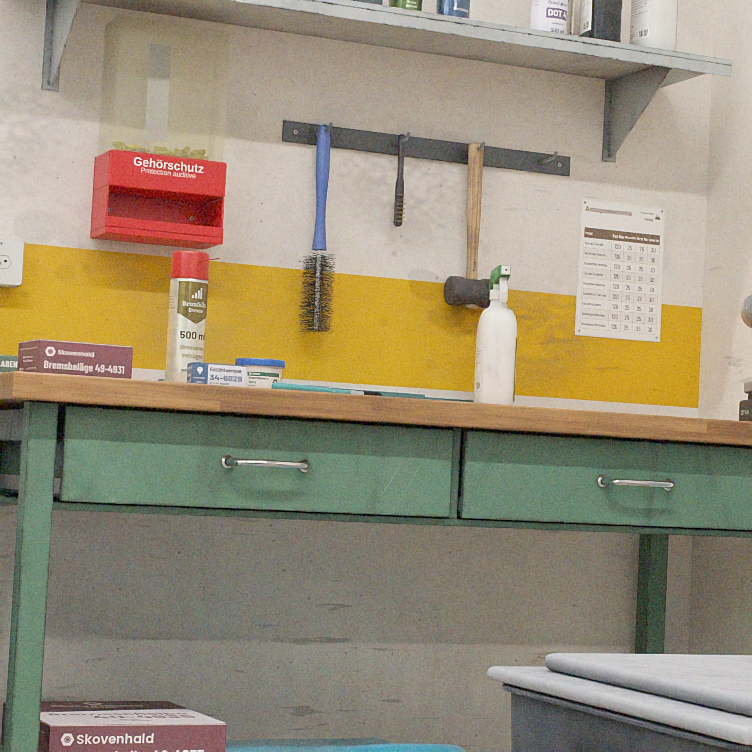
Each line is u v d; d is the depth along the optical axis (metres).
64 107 3.485
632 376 3.939
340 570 3.671
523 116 3.857
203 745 3.062
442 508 3.127
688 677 1.549
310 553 3.648
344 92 3.704
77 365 2.953
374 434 3.084
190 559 3.553
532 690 1.676
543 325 3.861
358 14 3.437
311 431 3.041
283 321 3.640
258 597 3.604
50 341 2.934
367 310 3.709
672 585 3.961
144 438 2.933
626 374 3.933
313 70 3.680
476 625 3.781
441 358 3.769
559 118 3.889
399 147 3.697
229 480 2.984
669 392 3.972
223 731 3.077
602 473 3.247
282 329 3.639
